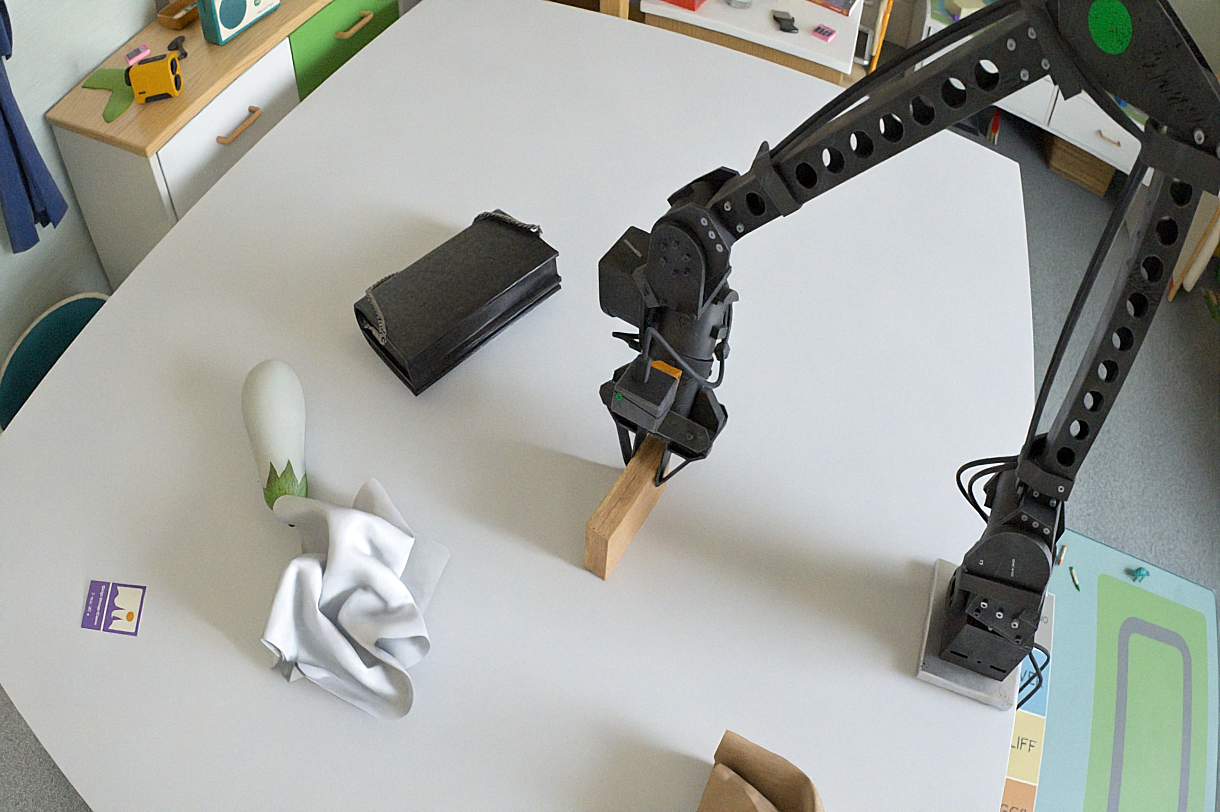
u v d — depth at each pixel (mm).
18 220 1145
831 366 872
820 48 1524
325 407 837
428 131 1179
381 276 970
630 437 813
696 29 1625
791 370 869
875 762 581
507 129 1177
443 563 715
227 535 730
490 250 903
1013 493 530
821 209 1058
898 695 619
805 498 761
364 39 1598
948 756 574
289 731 606
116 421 819
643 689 641
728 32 1582
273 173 1124
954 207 1077
